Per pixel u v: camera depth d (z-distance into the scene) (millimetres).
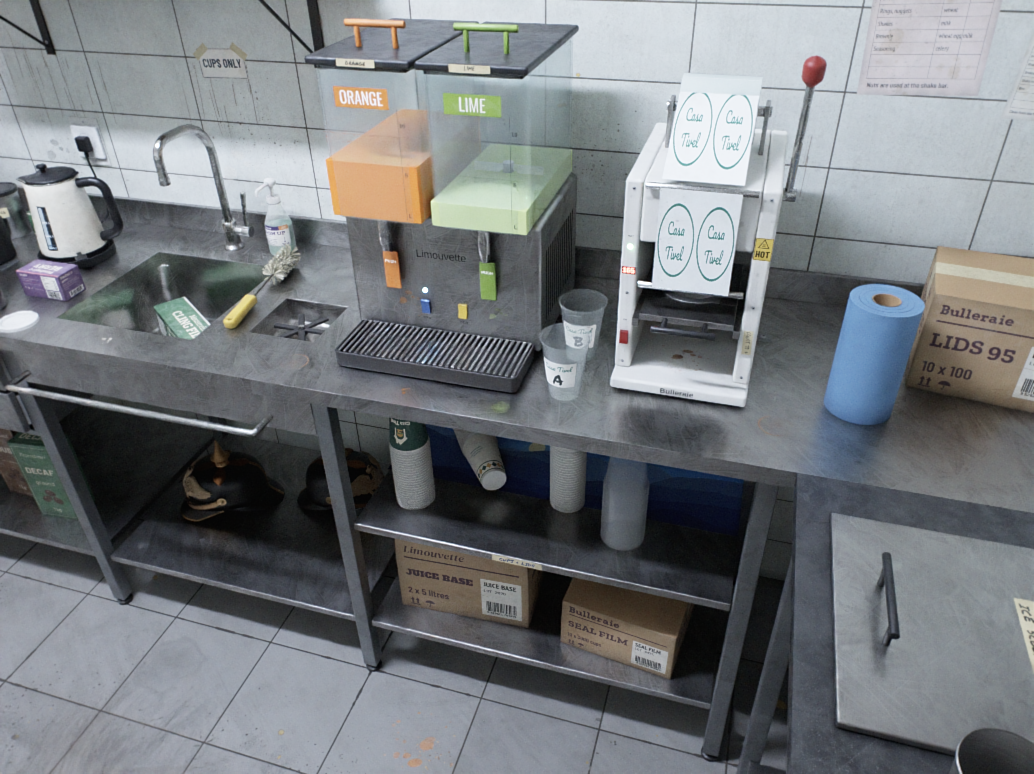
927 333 1424
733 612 1544
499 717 1934
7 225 2126
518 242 1466
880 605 1056
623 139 1708
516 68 1233
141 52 1939
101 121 2089
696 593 1578
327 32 1772
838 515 1197
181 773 1833
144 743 1897
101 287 1902
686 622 1845
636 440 1377
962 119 1497
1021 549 1133
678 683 1786
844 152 1591
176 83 1958
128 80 1994
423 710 1954
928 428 1388
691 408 1451
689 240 1319
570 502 1756
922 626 1027
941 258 1492
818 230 1691
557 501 1767
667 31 1564
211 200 2125
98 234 2007
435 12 1677
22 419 1873
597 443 1390
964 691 948
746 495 2063
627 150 1718
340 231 2037
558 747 1867
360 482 2186
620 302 1439
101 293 1899
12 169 2274
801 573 1122
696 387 1453
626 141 1708
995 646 1000
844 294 1735
